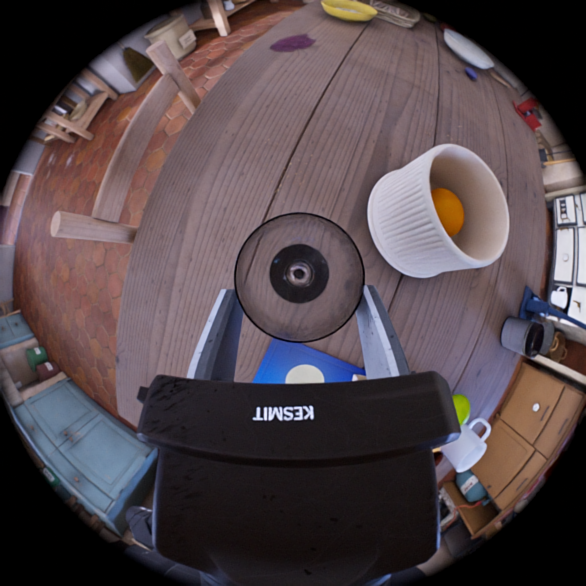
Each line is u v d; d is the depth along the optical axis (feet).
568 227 2.237
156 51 0.421
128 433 3.831
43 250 3.471
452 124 0.921
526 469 1.704
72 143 3.058
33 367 3.069
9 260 3.153
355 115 0.943
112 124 3.085
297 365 1.093
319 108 0.941
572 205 1.897
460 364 1.106
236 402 0.182
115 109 3.007
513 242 1.008
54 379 3.371
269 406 0.180
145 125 0.782
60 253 3.497
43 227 3.384
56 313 3.690
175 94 0.831
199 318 1.082
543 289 3.500
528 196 0.953
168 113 3.133
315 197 1.008
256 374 1.101
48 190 3.230
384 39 0.802
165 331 1.093
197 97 1.011
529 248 1.007
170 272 1.056
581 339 1.968
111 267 3.536
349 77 0.899
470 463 0.915
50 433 1.837
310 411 0.174
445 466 1.228
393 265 0.956
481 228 0.703
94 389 3.915
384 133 0.954
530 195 0.950
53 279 3.575
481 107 0.866
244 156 0.984
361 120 0.947
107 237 0.879
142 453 3.439
